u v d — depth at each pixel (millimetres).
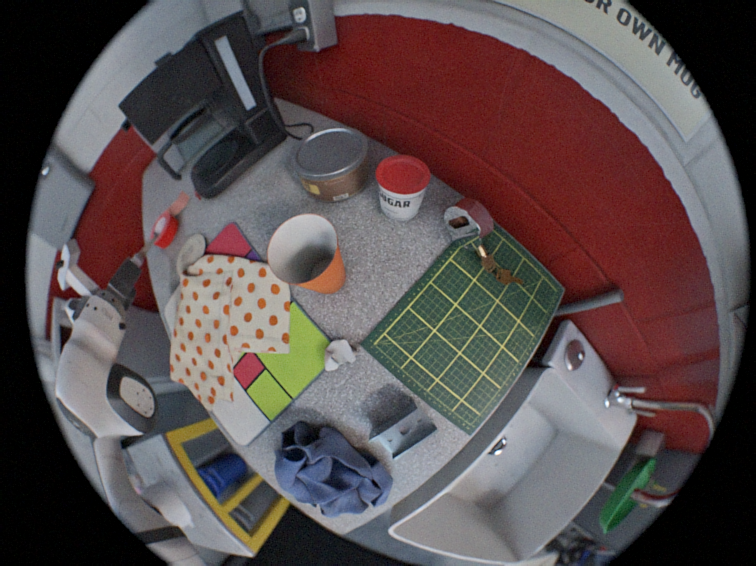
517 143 201
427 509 329
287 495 196
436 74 192
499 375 261
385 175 271
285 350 268
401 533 213
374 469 200
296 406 249
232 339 261
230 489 673
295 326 281
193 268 282
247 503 541
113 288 123
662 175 67
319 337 277
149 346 669
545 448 483
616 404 231
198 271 283
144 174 434
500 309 290
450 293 297
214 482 514
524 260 313
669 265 100
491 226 262
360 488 188
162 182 397
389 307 293
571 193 189
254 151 351
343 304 294
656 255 116
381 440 233
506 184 264
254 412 239
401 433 240
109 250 426
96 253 343
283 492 197
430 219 335
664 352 133
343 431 240
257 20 185
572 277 274
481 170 280
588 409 272
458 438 236
